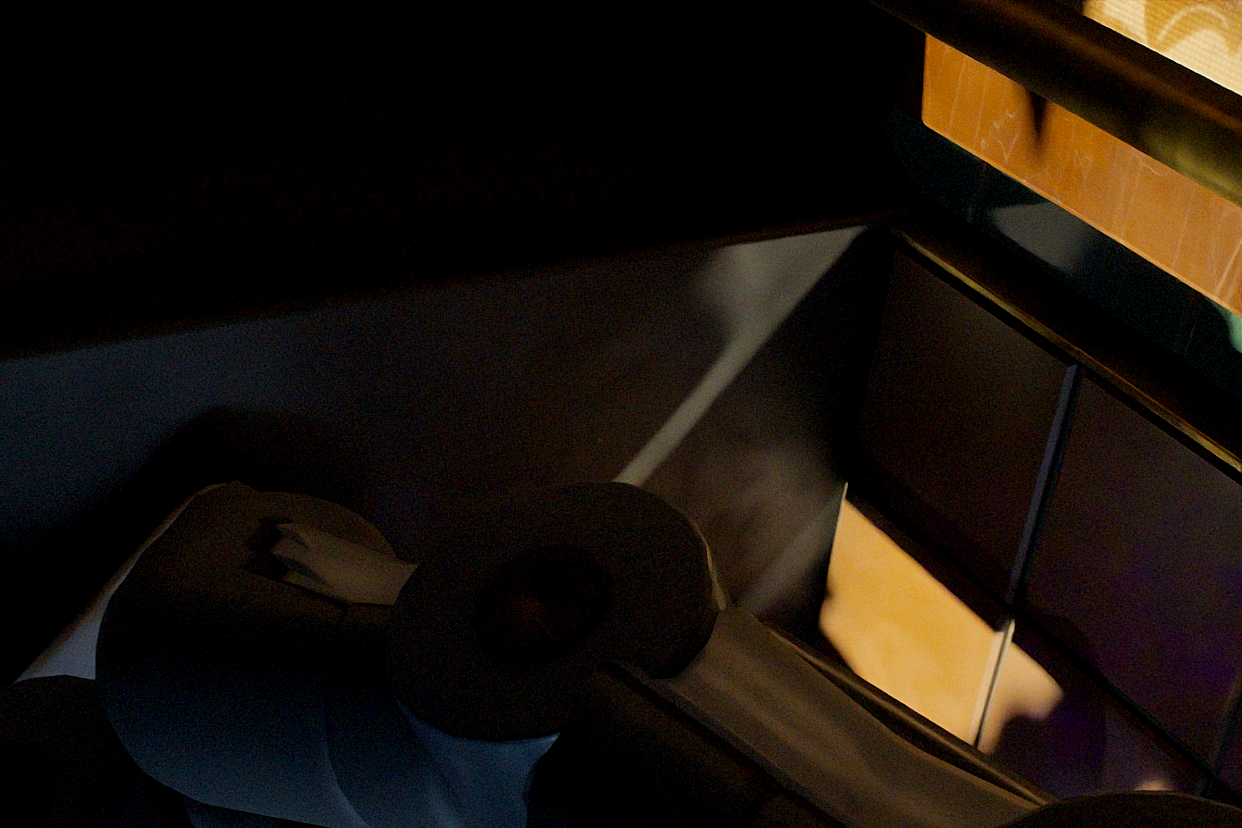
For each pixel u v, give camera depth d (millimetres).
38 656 596
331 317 615
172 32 857
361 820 100
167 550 105
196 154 746
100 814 107
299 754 97
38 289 597
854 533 776
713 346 707
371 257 640
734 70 817
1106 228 647
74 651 613
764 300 709
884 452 750
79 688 115
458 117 806
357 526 125
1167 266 627
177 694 101
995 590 708
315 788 98
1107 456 650
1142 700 656
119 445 598
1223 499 609
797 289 715
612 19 889
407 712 91
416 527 677
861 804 81
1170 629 639
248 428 620
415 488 668
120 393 589
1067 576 678
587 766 85
